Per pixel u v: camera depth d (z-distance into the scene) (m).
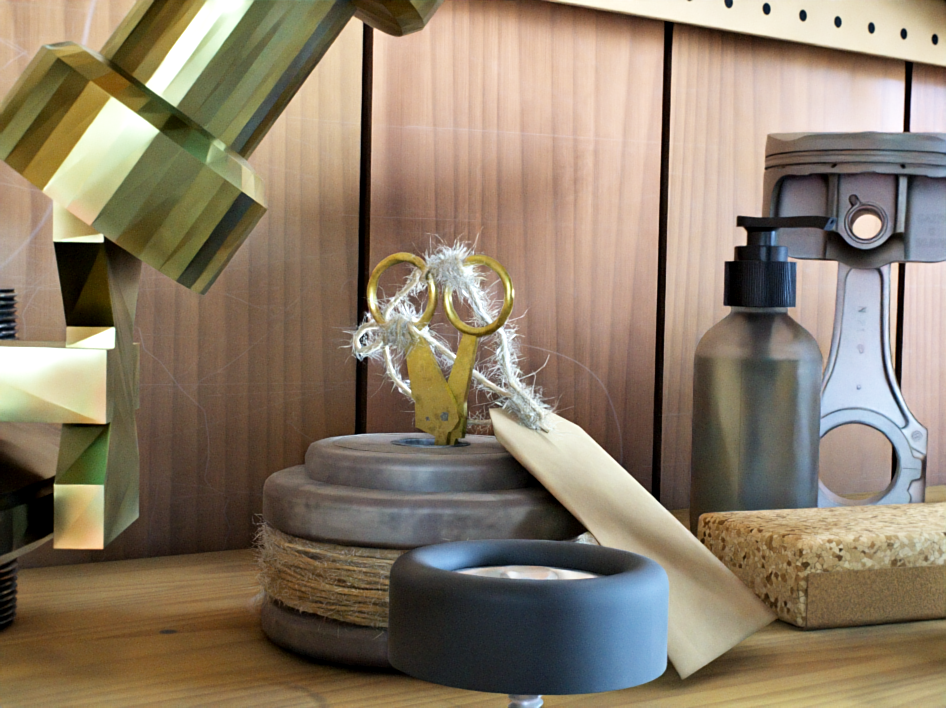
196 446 0.584
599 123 0.697
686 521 0.693
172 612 0.475
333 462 0.420
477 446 0.440
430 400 0.444
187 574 0.539
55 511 0.105
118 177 0.102
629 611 0.301
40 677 0.394
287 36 0.107
